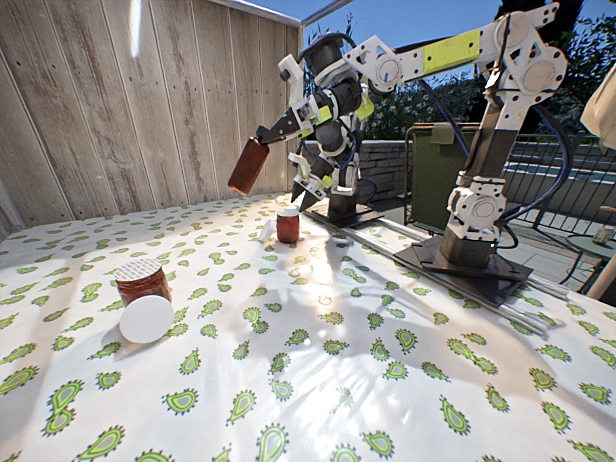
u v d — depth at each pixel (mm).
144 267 383
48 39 625
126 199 853
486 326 405
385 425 265
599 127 801
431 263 533
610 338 388
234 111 953
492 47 367
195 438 249
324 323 402
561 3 6993
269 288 485
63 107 684
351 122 569
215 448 242
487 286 469
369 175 3598
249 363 330
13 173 675
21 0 580
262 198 1101
